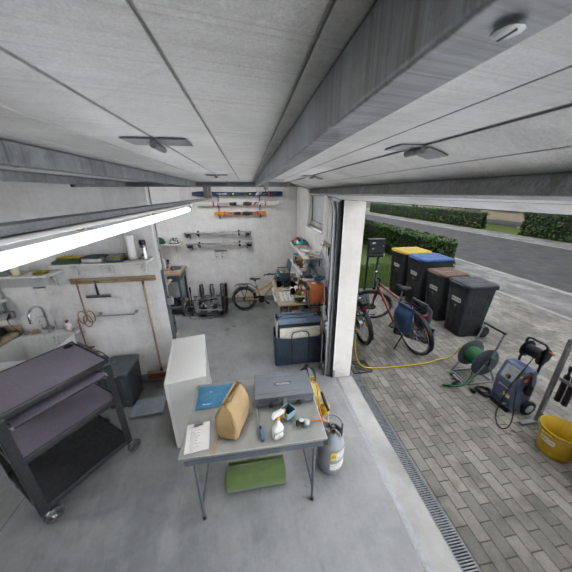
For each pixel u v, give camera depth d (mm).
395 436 2532
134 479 2160
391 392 3089
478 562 1668
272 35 169
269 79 235
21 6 142
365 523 1867
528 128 379
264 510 1946
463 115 347
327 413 2403
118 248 2683
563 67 214
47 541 1777
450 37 93
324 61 203
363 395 3050
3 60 200
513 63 207
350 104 176
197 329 4534
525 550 1723
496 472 2203
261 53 191
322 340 3531
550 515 1909
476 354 3183
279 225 5230
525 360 3667
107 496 2039
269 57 197
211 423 1871
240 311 5218
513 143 434
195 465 1694
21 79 233
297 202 5042
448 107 314
